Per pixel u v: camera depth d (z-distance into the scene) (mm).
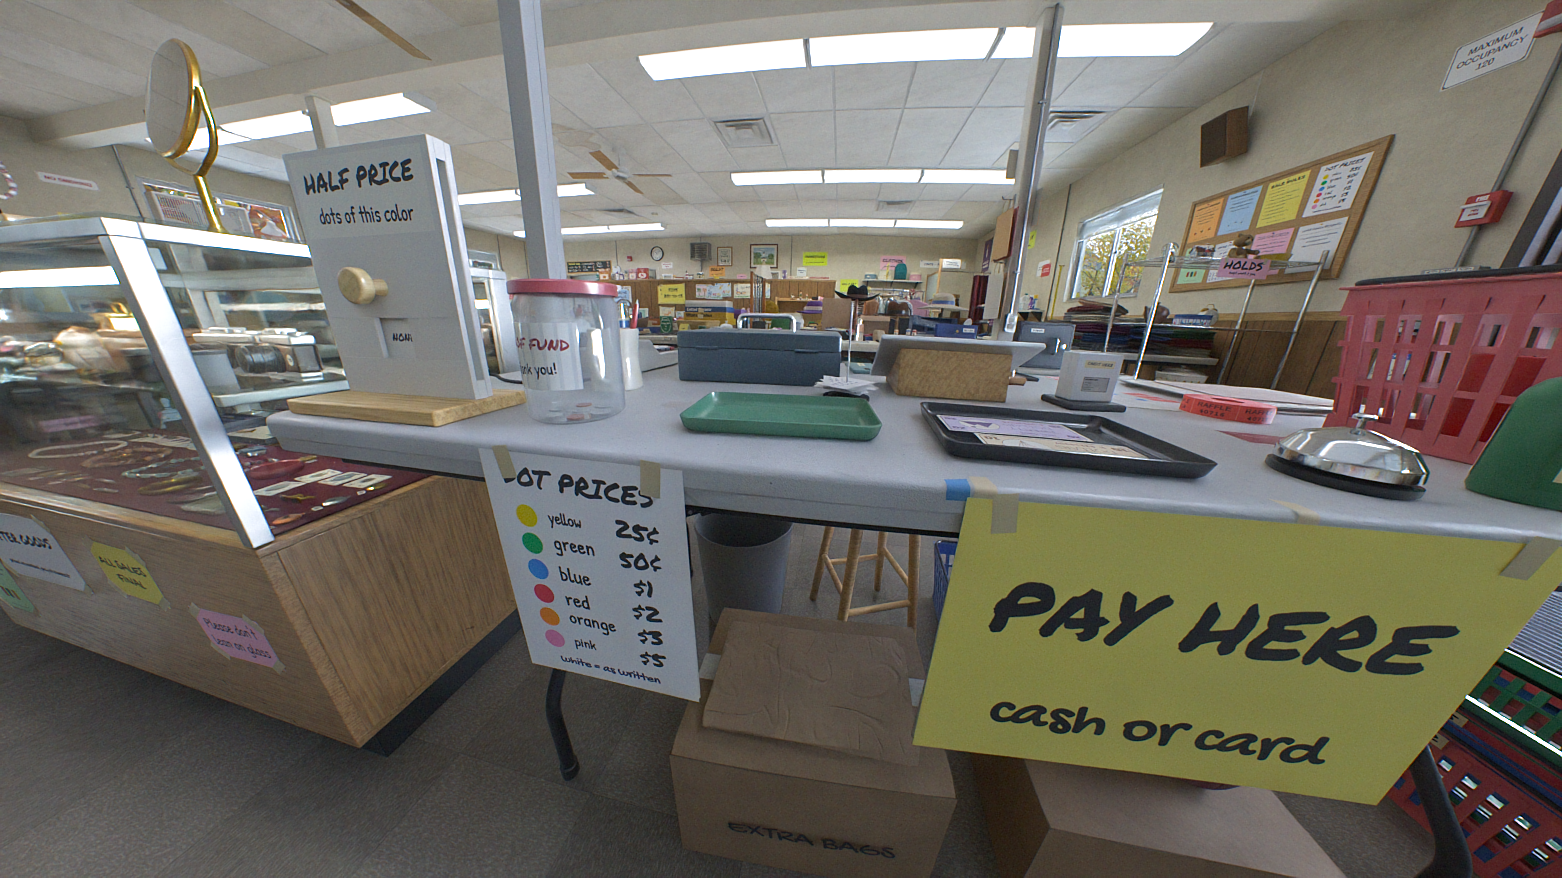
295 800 551
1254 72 2109
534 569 348
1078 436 368
